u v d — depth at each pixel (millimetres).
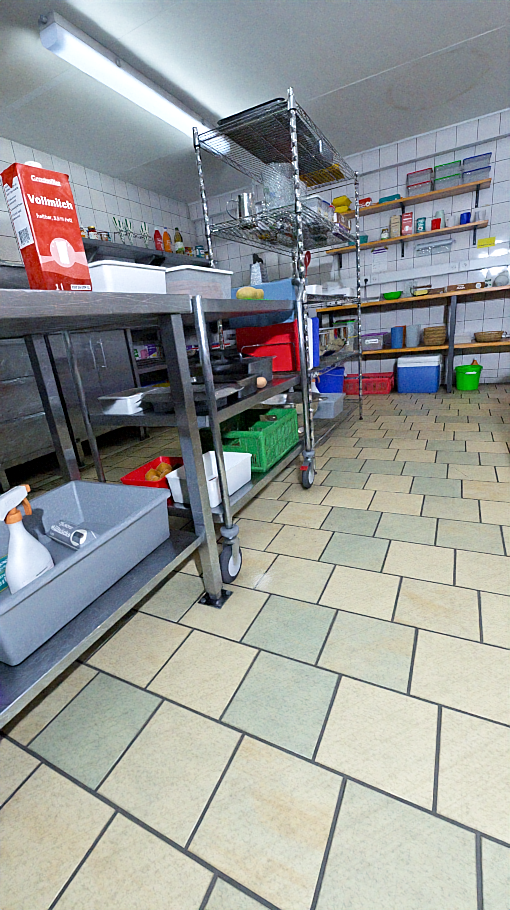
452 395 3474
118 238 3625
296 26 1975
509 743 708
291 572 1267
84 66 1924
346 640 976
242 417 1917
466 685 826
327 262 4116
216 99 2526
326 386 2757
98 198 3403
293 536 1478
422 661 894
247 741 764
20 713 877
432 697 809
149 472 1519
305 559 1331
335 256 4062
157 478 1431
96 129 2718
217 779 705
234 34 1982
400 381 3778
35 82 2168
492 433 2370
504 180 3280
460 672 857
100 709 865
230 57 2148
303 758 725
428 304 3830
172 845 621
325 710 807
